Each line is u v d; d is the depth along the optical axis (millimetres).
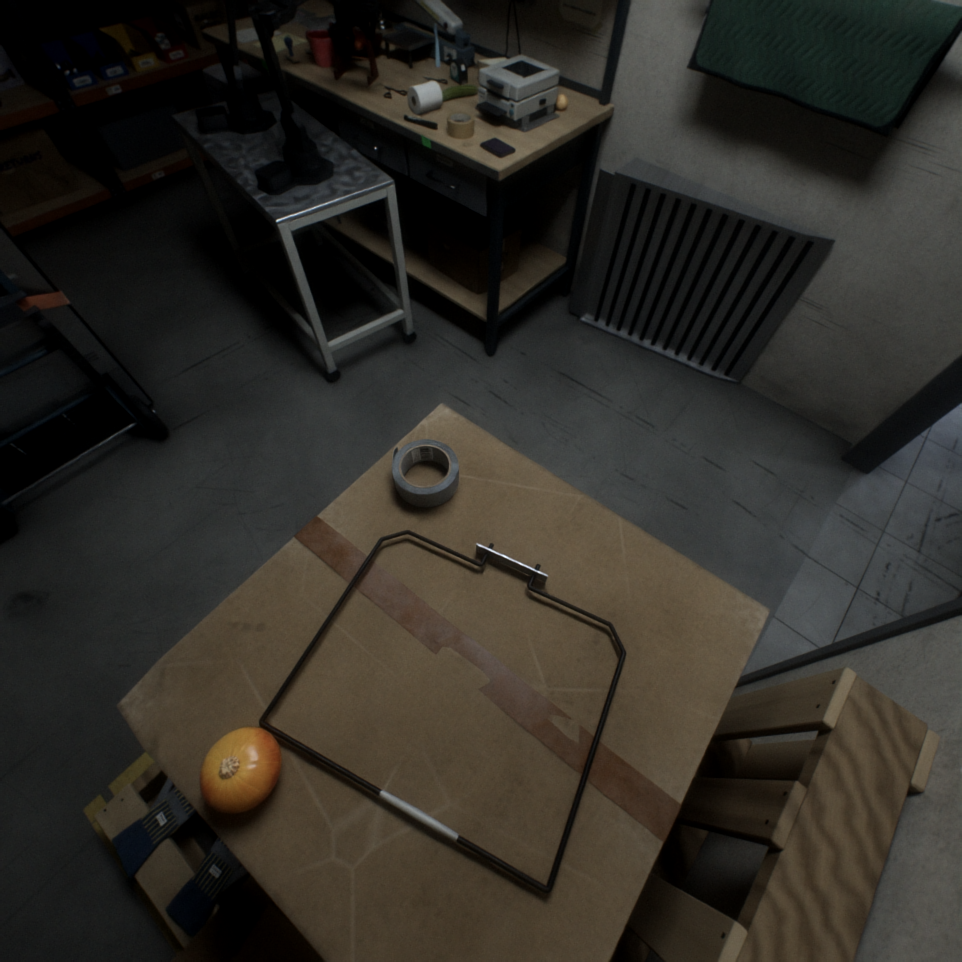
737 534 1967
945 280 1646
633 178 1936
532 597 729
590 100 1969
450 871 555
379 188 1782
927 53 1269
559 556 765
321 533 766
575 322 2602
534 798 595
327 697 645
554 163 1967
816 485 2108
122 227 2888
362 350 2430
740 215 1834
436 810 586
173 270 2698
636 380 2395
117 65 2649
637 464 2130
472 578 740
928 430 2301
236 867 1237
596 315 2545
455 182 1832
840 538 1978
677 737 635
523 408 2272
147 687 644
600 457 2142
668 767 616
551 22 1917
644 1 1686
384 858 559
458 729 632
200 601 1740
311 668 663
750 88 1544
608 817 587
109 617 1699
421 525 784
